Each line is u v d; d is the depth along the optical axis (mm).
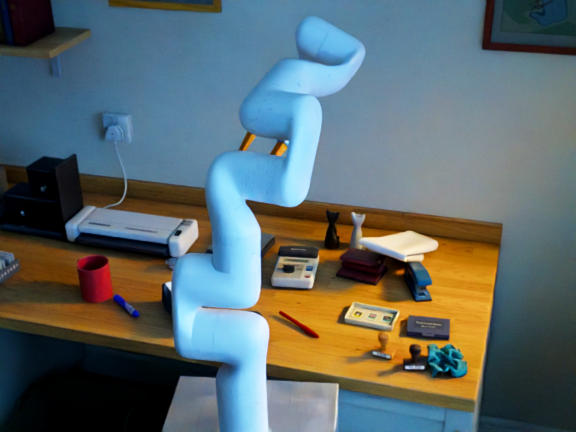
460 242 2354
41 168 2347
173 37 2364
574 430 2578
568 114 2135
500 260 2384
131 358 2979
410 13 2135
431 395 1793
